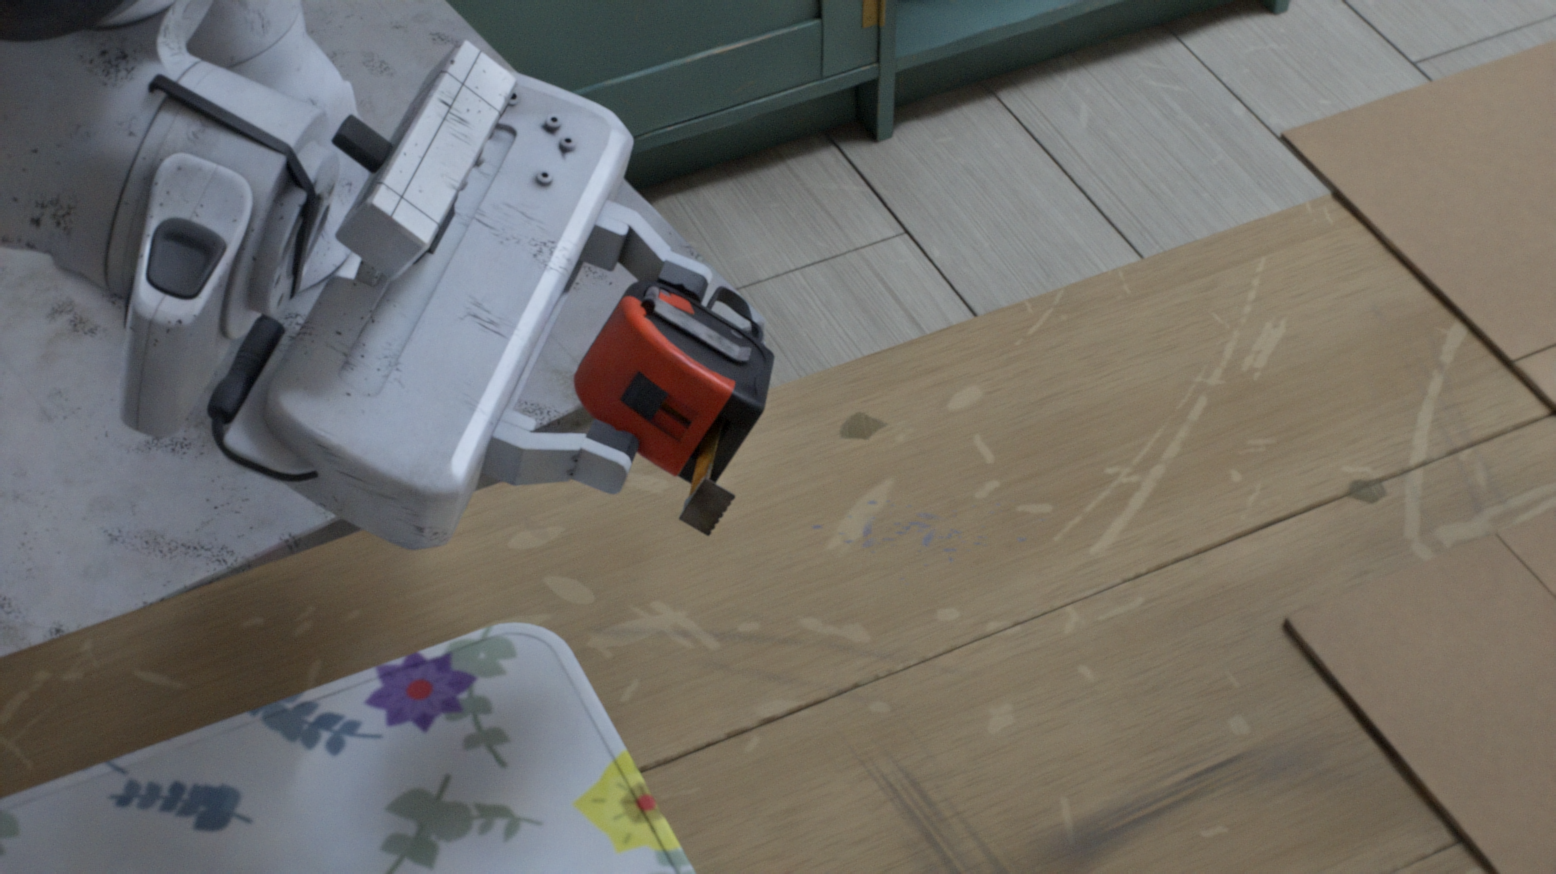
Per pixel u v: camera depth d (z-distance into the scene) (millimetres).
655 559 1052
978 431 1102
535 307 929
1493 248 1176
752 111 2524
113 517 1275
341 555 1054
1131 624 1028
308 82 1350
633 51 2417
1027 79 2701
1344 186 1207
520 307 927
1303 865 948
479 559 1052
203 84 919
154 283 873
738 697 1003
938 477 1083
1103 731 991
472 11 2305
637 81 2435
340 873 944
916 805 967
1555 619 1024
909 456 1092
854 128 2646
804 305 2462
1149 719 995
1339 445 1096
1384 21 2770
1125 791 972
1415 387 1120
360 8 1564
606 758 980
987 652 1018
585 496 1076
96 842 953
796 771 978
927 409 1111
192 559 1256
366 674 1008
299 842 953
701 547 1056
